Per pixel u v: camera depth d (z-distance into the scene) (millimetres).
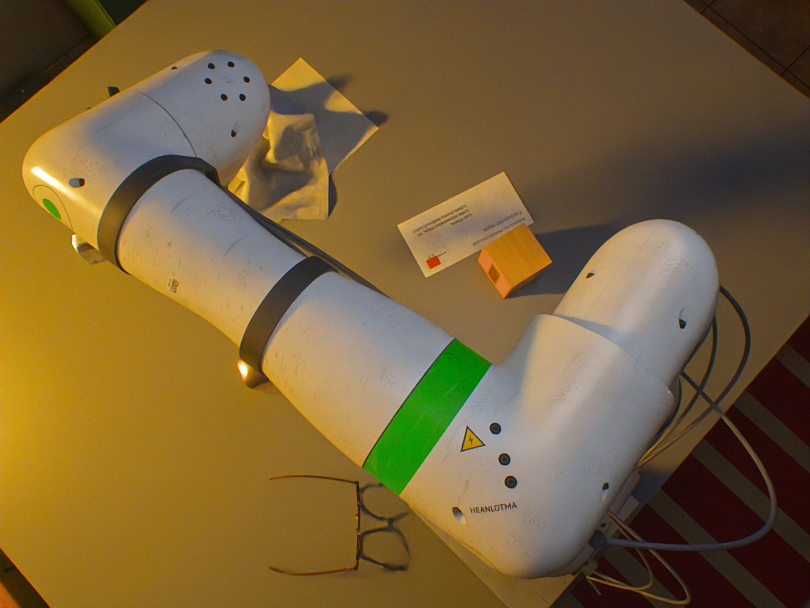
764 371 1919
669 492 1849
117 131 510
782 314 1097
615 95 1185
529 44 1208
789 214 1134
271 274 477
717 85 1187
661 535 1824
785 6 2180
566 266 1117
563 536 424
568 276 1113
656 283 457
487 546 434
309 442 1057
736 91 1185
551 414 430
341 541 1025
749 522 1830
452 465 426
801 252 1120
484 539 432
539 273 1070
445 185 1150
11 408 1072
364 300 473
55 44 2020
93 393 1076
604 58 1201
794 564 1804
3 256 1127
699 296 460
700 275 460
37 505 1039
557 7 1224
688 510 1838
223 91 572
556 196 1144
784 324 1093
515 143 1166
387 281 1114
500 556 433
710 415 1062
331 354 448
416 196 1146
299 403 471
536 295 1107
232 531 1029
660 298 454
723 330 1092
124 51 1210
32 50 1975
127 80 1197
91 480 1047
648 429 445
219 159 583
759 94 1183
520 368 460
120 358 1088
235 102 579
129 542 1027
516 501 419
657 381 439
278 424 1064
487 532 428
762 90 1185
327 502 1037
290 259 491
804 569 1801
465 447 425
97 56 1208
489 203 1140
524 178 1152
